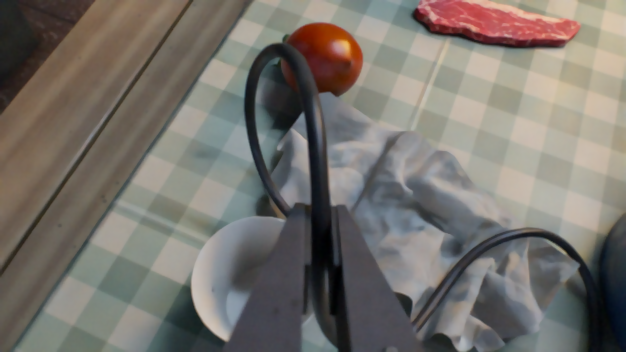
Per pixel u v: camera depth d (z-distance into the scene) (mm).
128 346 299
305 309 141
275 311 112
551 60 415
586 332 313
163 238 331
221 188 350
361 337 107
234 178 354
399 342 106
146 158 359
